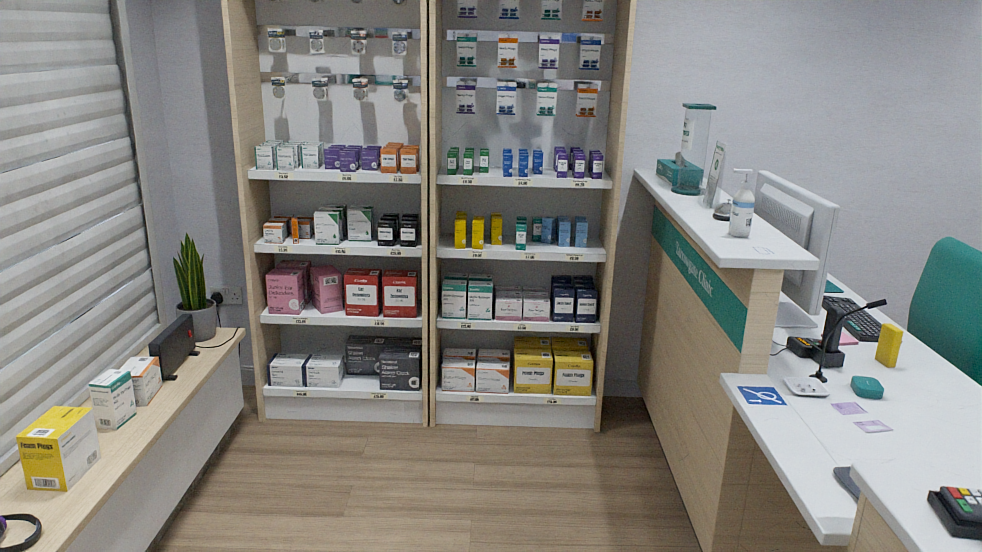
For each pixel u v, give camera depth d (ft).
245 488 8.749
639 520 8.355
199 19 9.543
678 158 9.279
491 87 9.637
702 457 7.587
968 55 9.517
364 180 9.246
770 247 6.464
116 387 7.112
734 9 9.385
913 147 9.921
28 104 6.871
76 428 6.307
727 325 6.876
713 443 7.230
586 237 9.758
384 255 9.572
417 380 10.106
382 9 9.360
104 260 8.145
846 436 5.566
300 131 9.892
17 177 6.673
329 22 9.424
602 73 9.571
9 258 6.589
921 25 9.407
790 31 9.460
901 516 3.805
